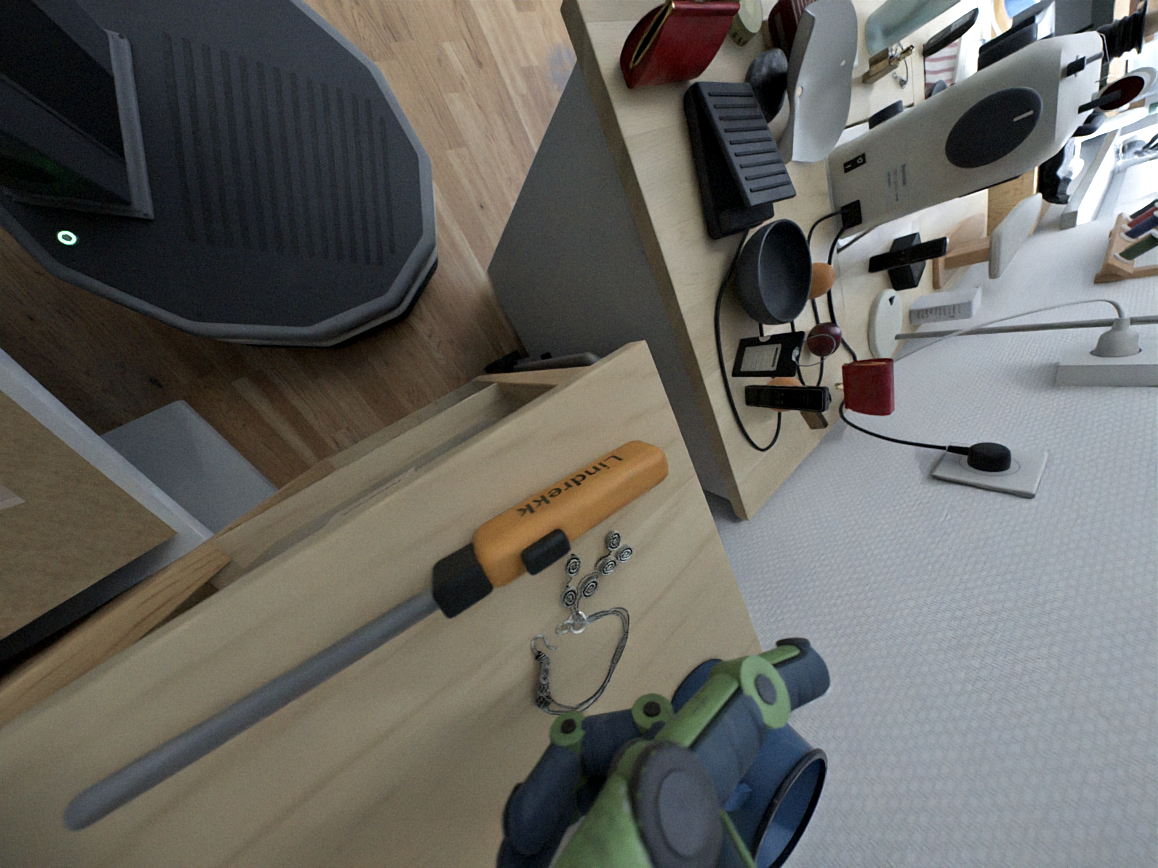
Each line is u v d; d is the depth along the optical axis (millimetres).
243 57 447
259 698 88
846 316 517
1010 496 335
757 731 76
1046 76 272
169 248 440
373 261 564
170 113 420
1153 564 240
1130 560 249
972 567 298
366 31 695
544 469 148
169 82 415
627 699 200
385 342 800
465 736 146
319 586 110
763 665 88
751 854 153
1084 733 192
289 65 473
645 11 266
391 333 804
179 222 441
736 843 65
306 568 107
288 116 482
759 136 303
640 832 56
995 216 890
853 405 510
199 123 436
